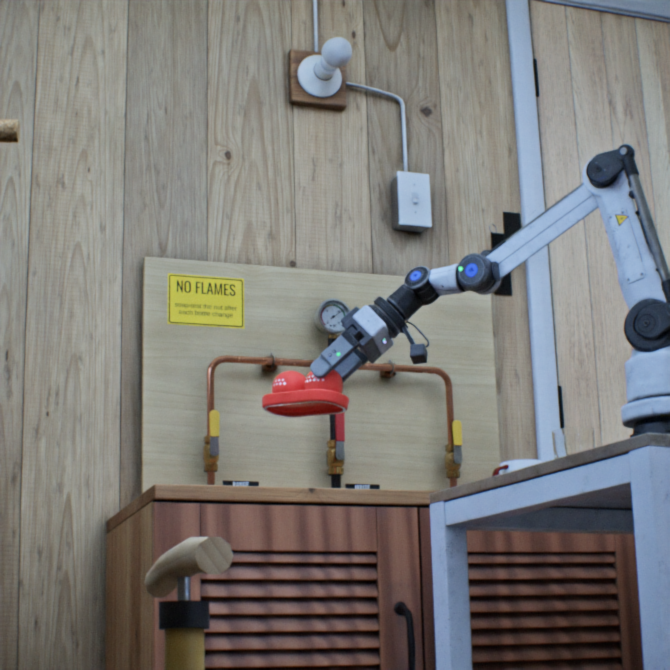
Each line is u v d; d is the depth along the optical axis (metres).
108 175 2.571
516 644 2.112
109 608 2.306
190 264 2.550
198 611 1.078
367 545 2.060
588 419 2.772
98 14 2.652
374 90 2.789
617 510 2.060
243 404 2.511
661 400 1.820
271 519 2.023
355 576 2.044
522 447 2.703
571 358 2.796
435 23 2.904
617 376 2.821
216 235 2.610
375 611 2.040
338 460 2.488
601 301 2.856
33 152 2.535
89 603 2.351
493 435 2.661
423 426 2.617
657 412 1.818
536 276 2.801
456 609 1.883
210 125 2.667
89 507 2.395
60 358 2.449
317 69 2.699
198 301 2.535
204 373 2.503
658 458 1.528
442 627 1.884
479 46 2.924
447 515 1.906
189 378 2.491
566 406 2.763
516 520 1.969
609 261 2.889
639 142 2.999
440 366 2.662
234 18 2.748
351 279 2.650
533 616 2.128
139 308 2.522
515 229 2.754
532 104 2.915
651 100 3.042
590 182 1.979
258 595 1.988
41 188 2.521
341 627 2.016
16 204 2.497
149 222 2.573
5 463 2.368
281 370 2.553
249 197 2.654
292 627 1.992
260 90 2.723
